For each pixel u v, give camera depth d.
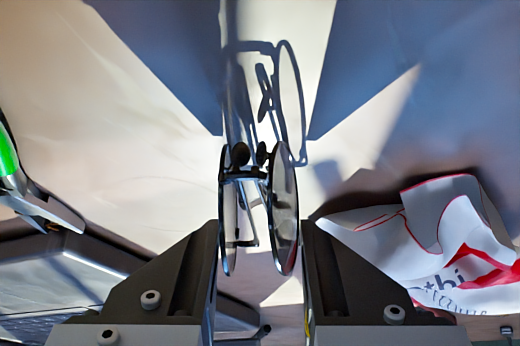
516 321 0.435
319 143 0.178
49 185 0.220
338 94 0.152
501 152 0.178
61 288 0.313
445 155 0.182
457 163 0.187
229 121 0.168
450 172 0.193
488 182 0.200
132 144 0.184
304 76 0.145
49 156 0.195
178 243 0.168
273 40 0.132
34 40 0.136
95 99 0.159
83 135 0.180
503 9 0.119
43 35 0.134
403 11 0.121
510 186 0.202
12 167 0.186
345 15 0.123
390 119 0.163
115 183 0.215
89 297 0.333
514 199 0.213
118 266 0.279
